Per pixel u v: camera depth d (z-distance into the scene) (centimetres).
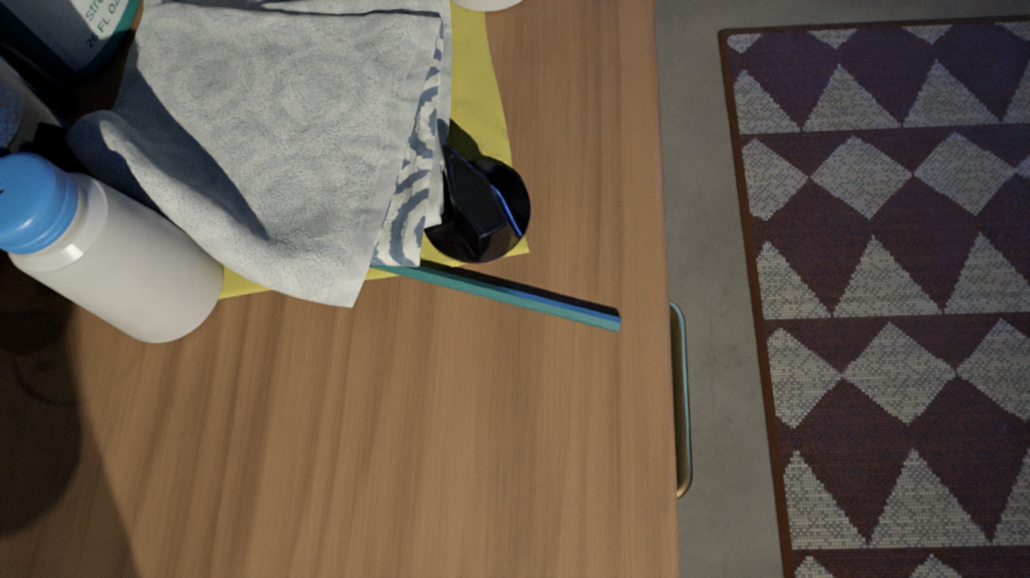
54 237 27.2
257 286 36.2
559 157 37.5
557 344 34.0
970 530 87.2
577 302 34.7
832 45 112.8
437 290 35.5
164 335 34.8
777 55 112.9
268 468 33.1
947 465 90.0
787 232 102.6
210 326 35.8
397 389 33.9
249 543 32.0
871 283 99.0
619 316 34.3
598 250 35.5
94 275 29.3
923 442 91.2
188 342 35.6
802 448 92.2
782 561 88.0
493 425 33.0
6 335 36.5
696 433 94.4
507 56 39.9
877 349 95.8
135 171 32.4
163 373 35.1
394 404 33.7
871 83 109.8
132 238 30.2
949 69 109.6
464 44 40.4
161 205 33.0
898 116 107.5
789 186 105.0
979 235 100.1
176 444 33.8
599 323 33.6
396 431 33.2
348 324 35.2
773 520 89.9
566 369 33.6
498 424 33.0
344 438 33.3
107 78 41.8
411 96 37.8
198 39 40.2
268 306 35.9
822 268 100.3
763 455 92.7
